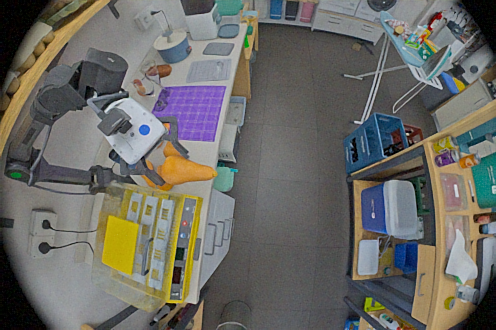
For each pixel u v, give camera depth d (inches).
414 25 75.13
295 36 84.69
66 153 16.91
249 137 63.17
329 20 77.15
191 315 30.63
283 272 48.03
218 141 24.73
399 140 46.46
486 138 13.40
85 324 15.00
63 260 15.10
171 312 38.65
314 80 72.35
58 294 12.53
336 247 49.88
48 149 13.92
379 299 28.36
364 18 69.94
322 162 59.39
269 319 42.98
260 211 54.48
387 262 41.56
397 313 21.72
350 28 78.59
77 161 18.99
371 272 40.46
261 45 81.61
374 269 41.03
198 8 25.72
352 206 53.97
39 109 5.86
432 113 65.52
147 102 27.87
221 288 46.67
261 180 57.81
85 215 20.03
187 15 27.02
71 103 7.02
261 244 51.10
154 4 27.09
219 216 32.35
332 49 80.87
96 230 19.45
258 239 51.63
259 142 62.41
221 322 34.86
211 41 33.19
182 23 41.02
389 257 41.95
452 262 14.91
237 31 33.50
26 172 7.66
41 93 5.30
